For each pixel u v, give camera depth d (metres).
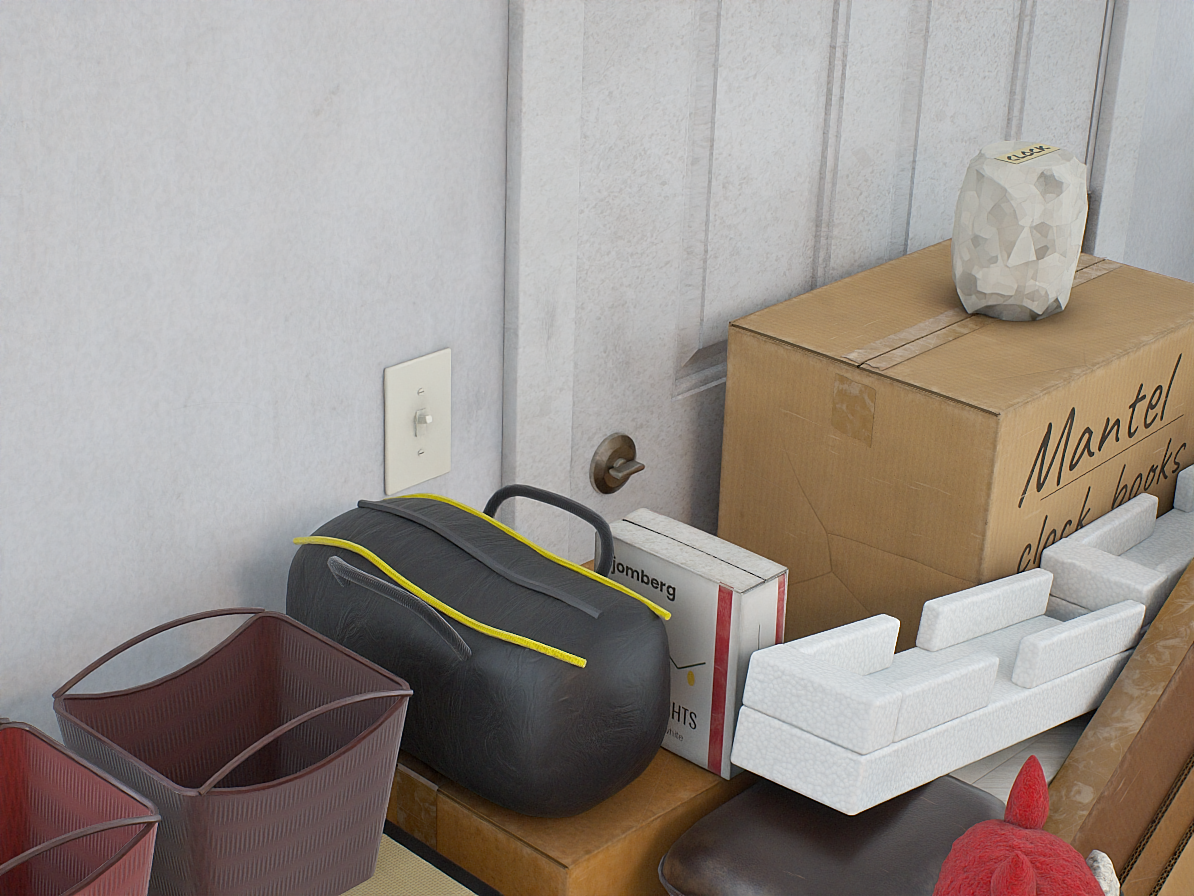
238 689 1.605
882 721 1.592
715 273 2.175
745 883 1.582
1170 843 1.904
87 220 1.589
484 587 1.646
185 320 1.685
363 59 1.737
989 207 2.087
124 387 1.662
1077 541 2.078
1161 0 2.660
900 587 2.054
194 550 1.767
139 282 1.641
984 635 1.932
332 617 1.689
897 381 1.986
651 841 1.679
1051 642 1.810
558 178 1.921
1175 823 1.907
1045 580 2.004
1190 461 2.258
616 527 1.745
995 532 1.979
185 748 1.580
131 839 1.343
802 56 2.169
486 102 1.854
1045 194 2.070
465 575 1.659
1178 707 1.907
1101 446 2.087
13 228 1.544
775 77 2.147
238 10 1.630
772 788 1.680
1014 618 1.972
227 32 1.629
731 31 2.074
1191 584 1.969
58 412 1.623
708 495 2.284
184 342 1.692
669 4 1.993
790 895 1.562
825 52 2.213
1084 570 2.027
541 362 1.982
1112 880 1.399
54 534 1.657
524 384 1.974
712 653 1.690
